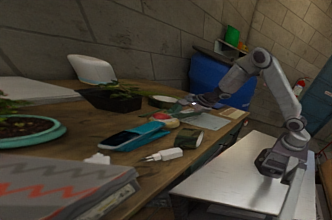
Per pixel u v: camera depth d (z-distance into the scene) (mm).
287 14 1293
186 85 939
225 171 447
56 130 264
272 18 1304
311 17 1328
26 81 338
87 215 182
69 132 295
